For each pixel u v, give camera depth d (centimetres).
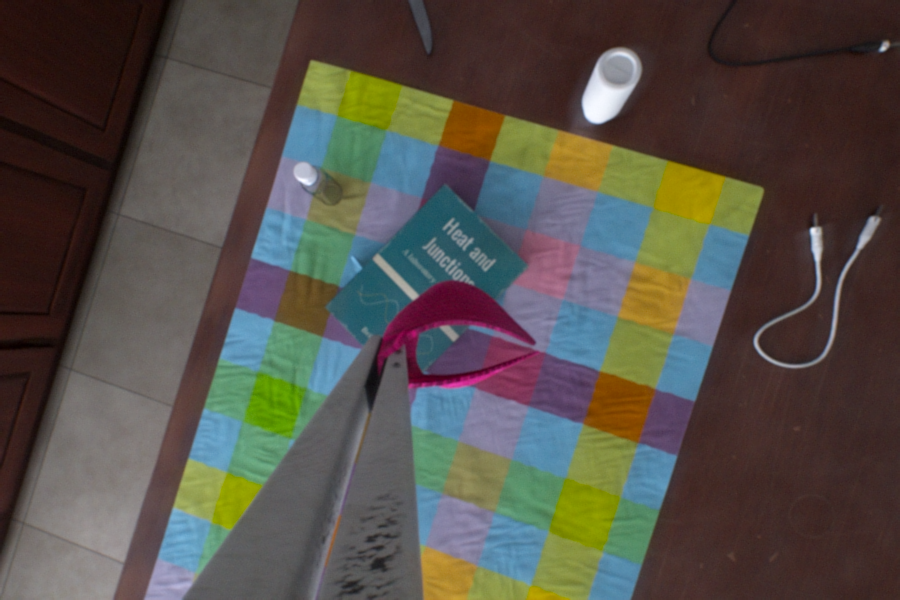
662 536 51.3
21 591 154.5
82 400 153.6
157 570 56.4
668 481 51.2
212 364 56.2
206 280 150.4
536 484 52.5
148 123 153.0
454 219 52.3
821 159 50.4
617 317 52.0
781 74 50.9
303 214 55.4
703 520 50.9
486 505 53.0
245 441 55.6
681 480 51.2
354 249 54.8
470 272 52.0
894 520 49.2
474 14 54.0
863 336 49.7
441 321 18.4
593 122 52.6
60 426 154.1
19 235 123.5
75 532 153.1
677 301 51.4
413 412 53.9
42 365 142.0
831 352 50.0
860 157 50.0
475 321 22.6
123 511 151.7
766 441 50.5
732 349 50.9
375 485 11.1
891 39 49.9
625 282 52.0
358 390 14.0
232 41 150.8
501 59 53.7
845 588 49.5
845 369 49.9
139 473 151.4
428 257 52.5
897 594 49.1
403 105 54.5
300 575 9.4
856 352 49.8
